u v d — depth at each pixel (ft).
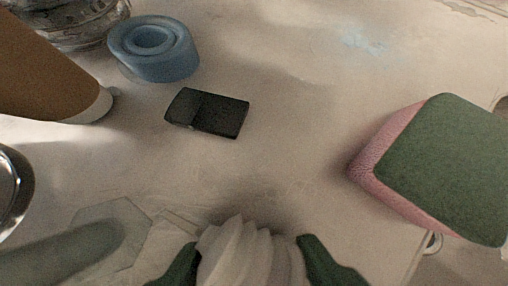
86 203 0.301
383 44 0.502
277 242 0.233
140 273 0.266
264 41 0.487
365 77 0.451
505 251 0.870
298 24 0.524
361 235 0.302
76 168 0.324
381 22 0.548
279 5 0.557
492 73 0.480
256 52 0.468
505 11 0.586
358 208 0.320
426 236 0.307
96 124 0.361
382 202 0.326
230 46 0.472
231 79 0.427
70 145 0.341
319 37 0.505
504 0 0.572
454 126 0.282
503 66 0.493
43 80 0.231
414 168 0.250
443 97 0.306
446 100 0.303
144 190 0.314
